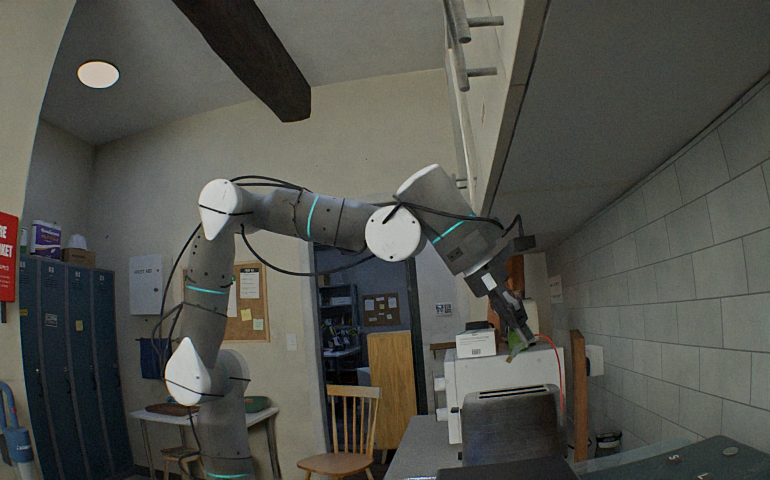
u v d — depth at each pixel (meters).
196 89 2.902
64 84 2.330
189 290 0.862
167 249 3.112
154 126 3.334
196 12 1.734
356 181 2.984
